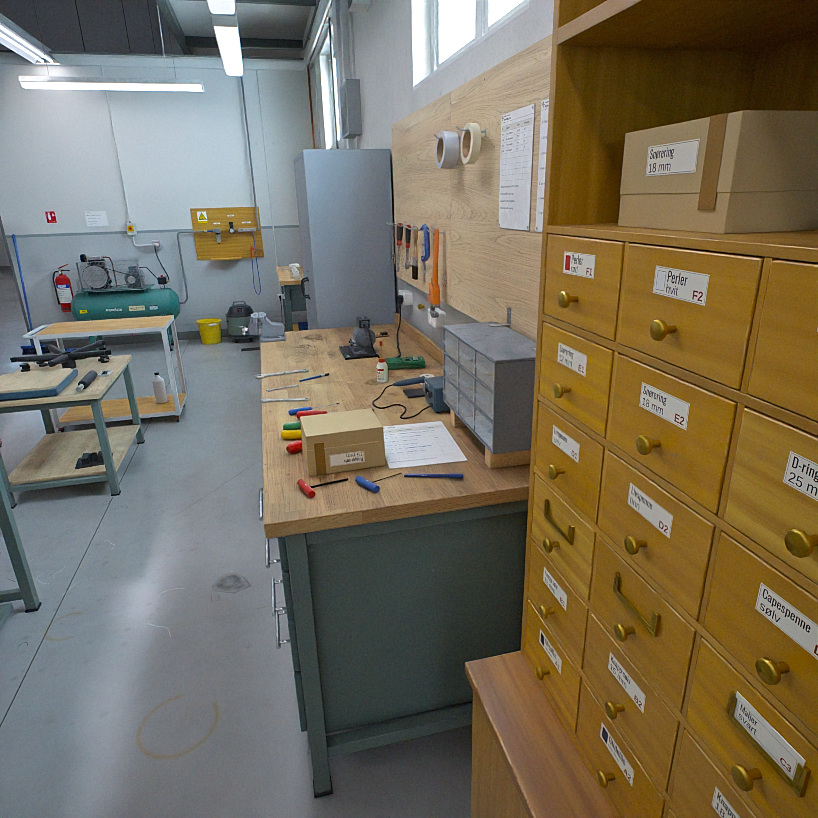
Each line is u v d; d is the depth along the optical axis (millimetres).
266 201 6772
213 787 1654
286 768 1704
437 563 1510
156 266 6720
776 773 514
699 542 580
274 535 1287
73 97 6003
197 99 6271
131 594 2481
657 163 664
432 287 2273
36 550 2816
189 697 1957
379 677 1591
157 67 6080
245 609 2372
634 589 702
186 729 1839
